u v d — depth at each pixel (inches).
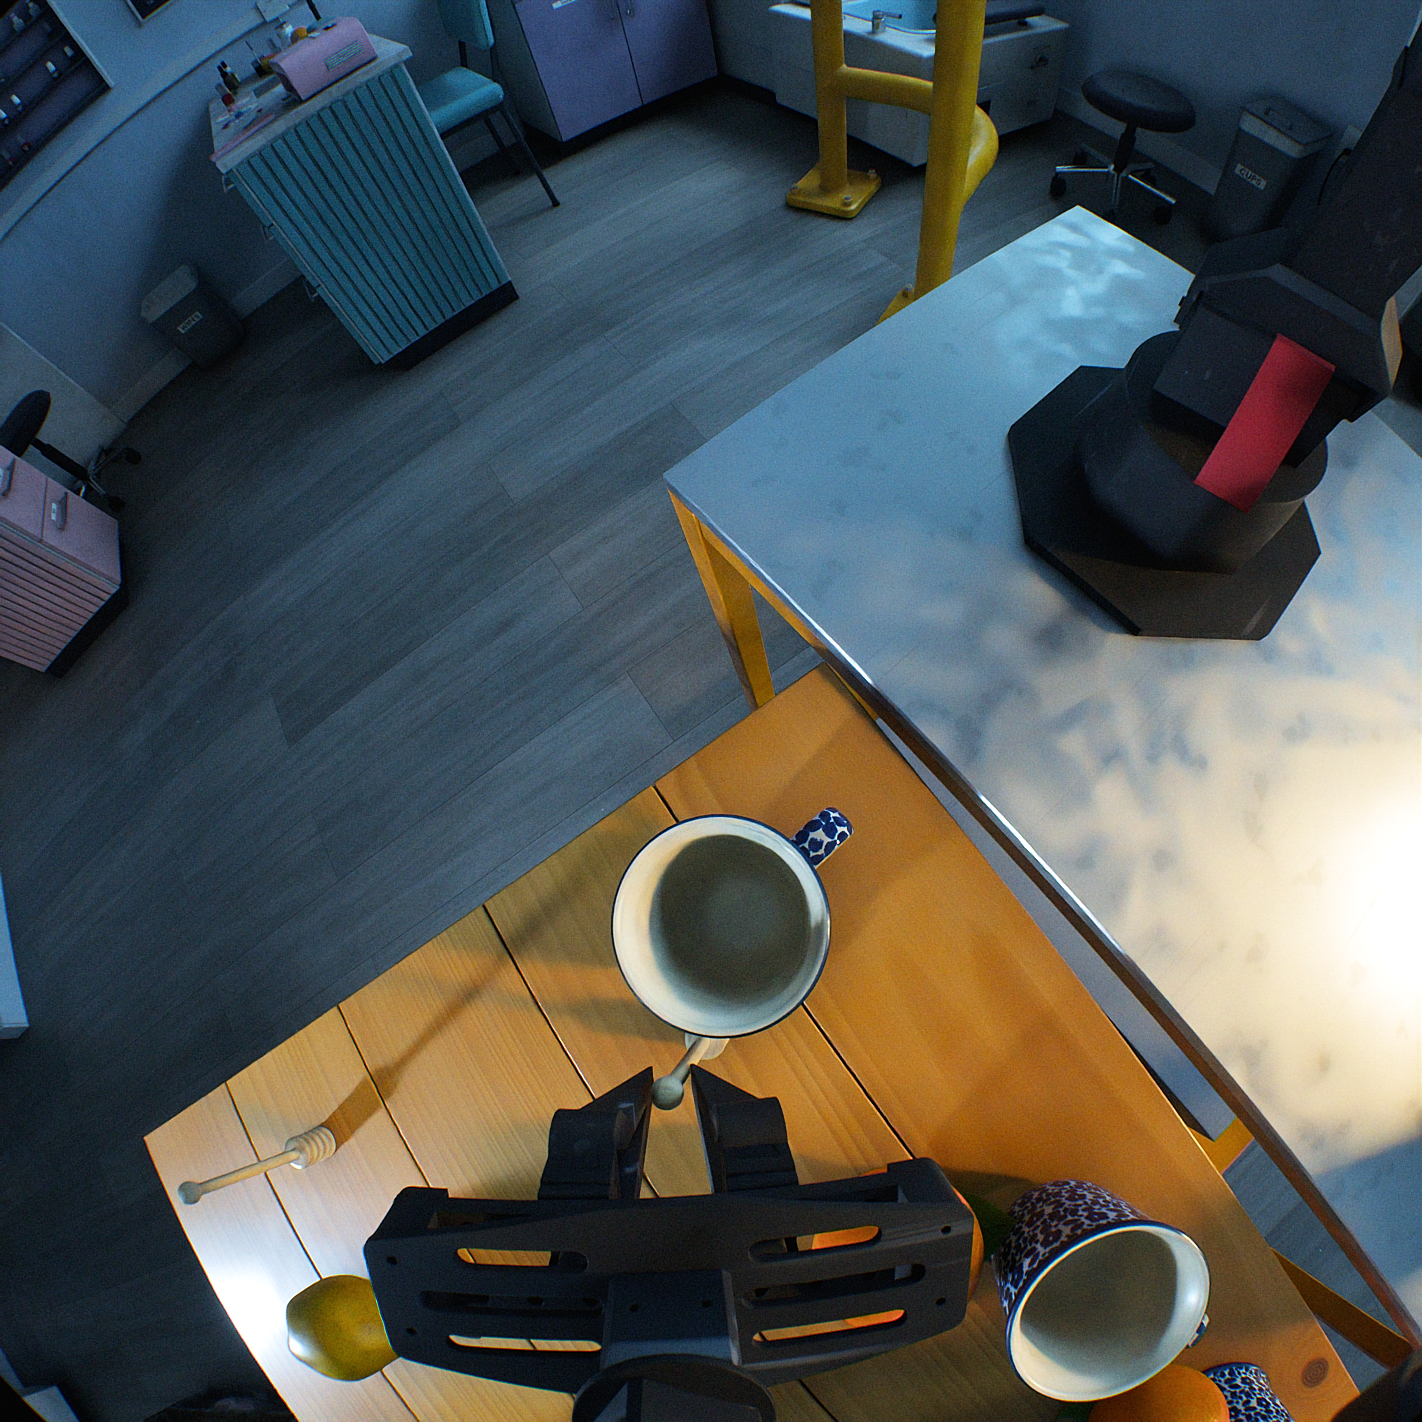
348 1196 11.52
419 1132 11.88
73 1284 35.47
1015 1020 11.10
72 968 47.29
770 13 57.44
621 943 9.47
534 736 47.39
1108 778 11.85
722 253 62.17
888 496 14.55
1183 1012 10.22
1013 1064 10.84
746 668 27.36
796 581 14.19
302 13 47.21
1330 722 11.33
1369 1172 8.16
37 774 55.98
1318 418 8.74
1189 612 12.26
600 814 44.76
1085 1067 10.58
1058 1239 7.44
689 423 54.73
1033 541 13.38
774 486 15.08
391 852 46.15
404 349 61.40
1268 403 8.82
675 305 60.27
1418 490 12.51
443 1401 9.61
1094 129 64.15
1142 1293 7.48
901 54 49.85
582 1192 5.40
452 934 13.20
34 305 52.28
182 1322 34.33
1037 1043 10.89
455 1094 12.07
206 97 48.69
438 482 57.21
